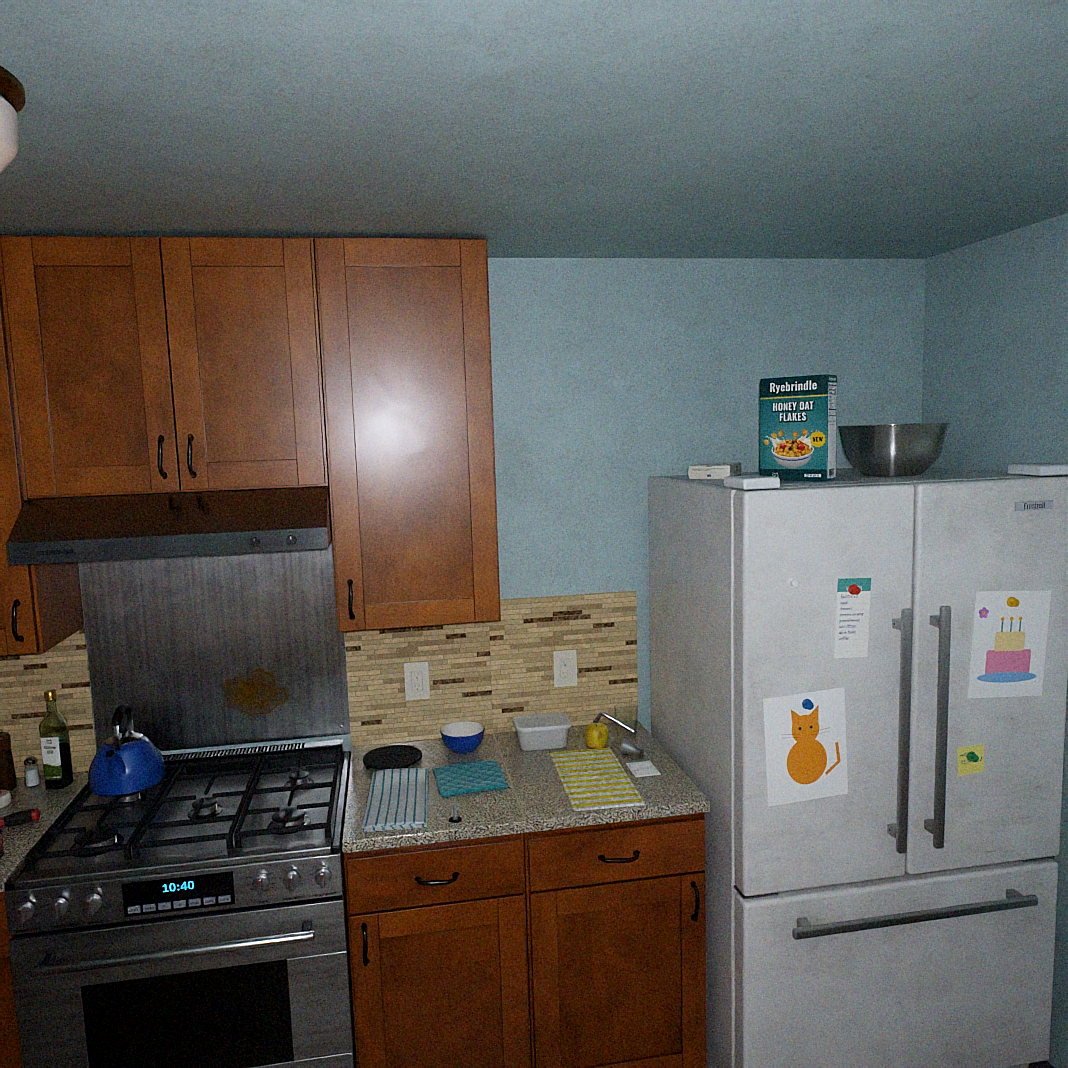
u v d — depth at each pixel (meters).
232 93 1.283
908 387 2.852
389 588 2.309
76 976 1.941
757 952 2.108
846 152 1.662
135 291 2.106
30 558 2.014
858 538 2.023
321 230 2.156
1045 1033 2.290
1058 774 2.200
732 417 2.757
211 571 2.529
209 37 1.102
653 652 2.712
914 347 2.839
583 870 2.176
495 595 2.354
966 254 2.613
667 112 1.419
